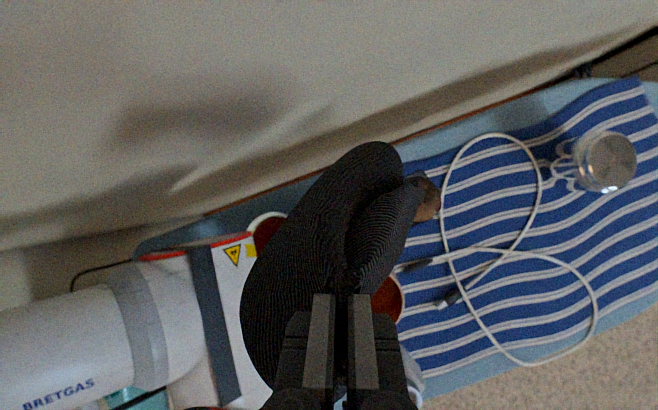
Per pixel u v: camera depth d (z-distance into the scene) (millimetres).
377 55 319
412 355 529
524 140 515
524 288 516
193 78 229
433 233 526
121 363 284
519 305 517
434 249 526
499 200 518
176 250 344
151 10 148
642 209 502
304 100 373
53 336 257
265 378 145
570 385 1355
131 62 182
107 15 139
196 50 197
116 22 146
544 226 514
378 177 199
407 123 922
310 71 297
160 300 306
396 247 164
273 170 853
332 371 82
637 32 761
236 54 220
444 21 293
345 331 104
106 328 282
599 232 507
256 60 239
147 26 158
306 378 80
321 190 170
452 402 1390
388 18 249
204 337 324
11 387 227
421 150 527
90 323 277
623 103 503
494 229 519
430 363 527
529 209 515
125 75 192
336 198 161
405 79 446
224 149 456
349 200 169
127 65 183
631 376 1335
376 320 105
